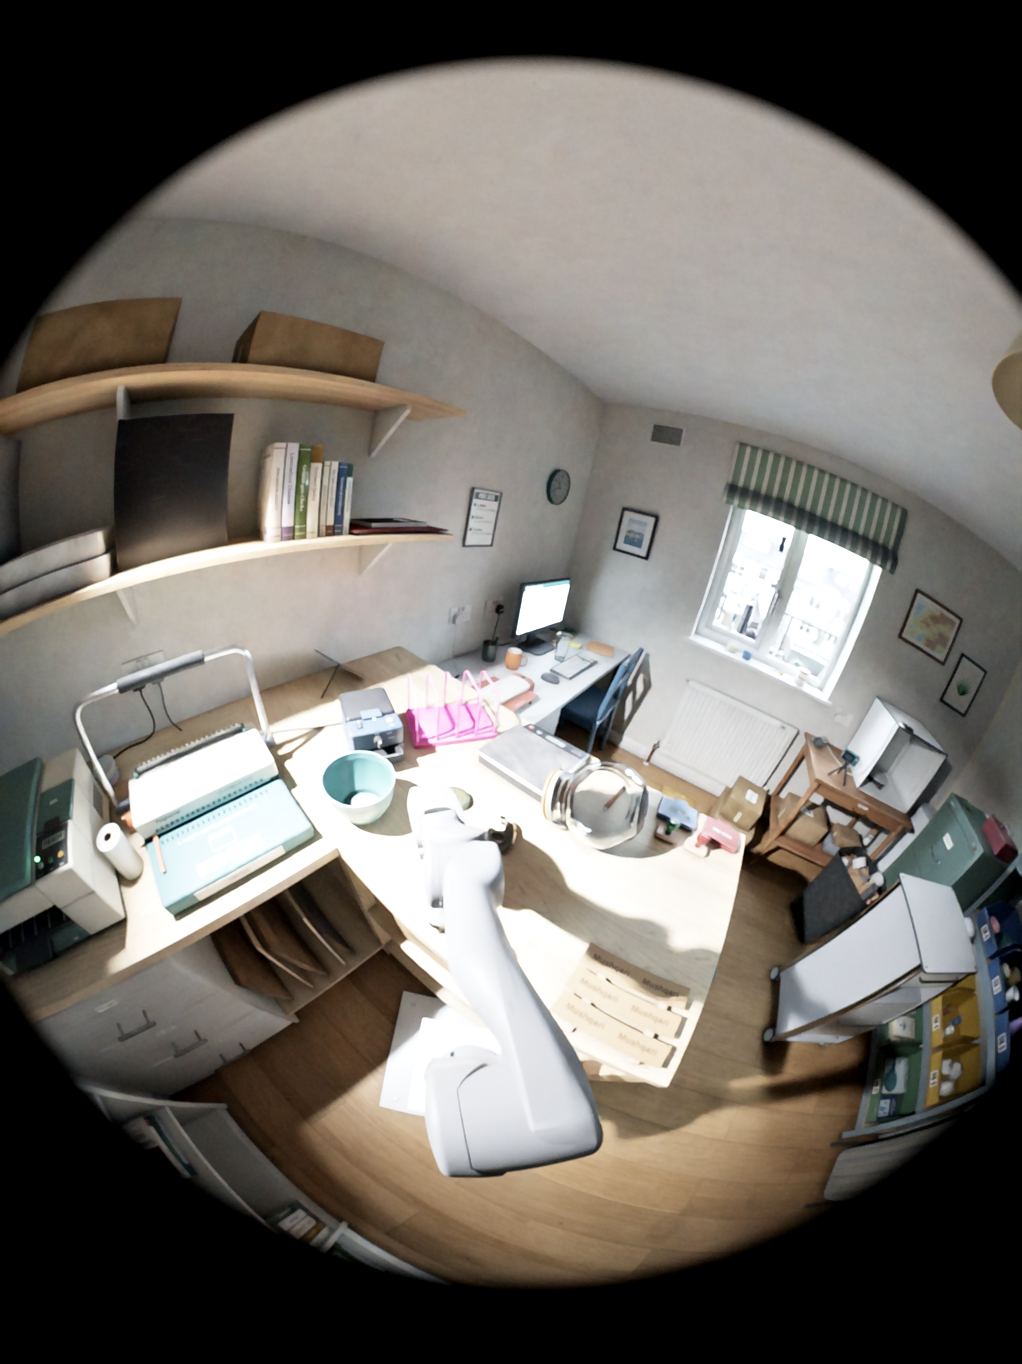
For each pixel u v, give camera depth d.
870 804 1.151
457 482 1.294
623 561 2.181
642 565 2.118
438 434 1.098
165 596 0.564
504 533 1.690
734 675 1.973
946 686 1.093
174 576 0.570
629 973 0.447
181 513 0.430
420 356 0.845
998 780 0.686
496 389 1.183
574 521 2.206
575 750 0.997
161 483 0.355
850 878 1.027
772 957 1.100
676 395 1.403
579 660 1.998
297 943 0.749
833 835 1.471
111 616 0.428
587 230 0.375
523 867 0.650
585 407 1.723
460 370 1.000
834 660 1.677
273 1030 0.489
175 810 0.408
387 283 0.569
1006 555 0.590
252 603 0.818
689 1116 0.453
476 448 1.280
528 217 0.344
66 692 0.325
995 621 0.767
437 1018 0.813
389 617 1.322
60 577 0.194
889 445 0.762
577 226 0.364
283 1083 0.367
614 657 2.200
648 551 2.050
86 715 0.393
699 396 1.313
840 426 0.897
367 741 0.750
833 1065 0.439
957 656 1.014
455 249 0.483
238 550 0.541
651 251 0.409
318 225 0.242
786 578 1.741
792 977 0.858
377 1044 0.659
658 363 1.103
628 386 1.476
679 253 0.384
